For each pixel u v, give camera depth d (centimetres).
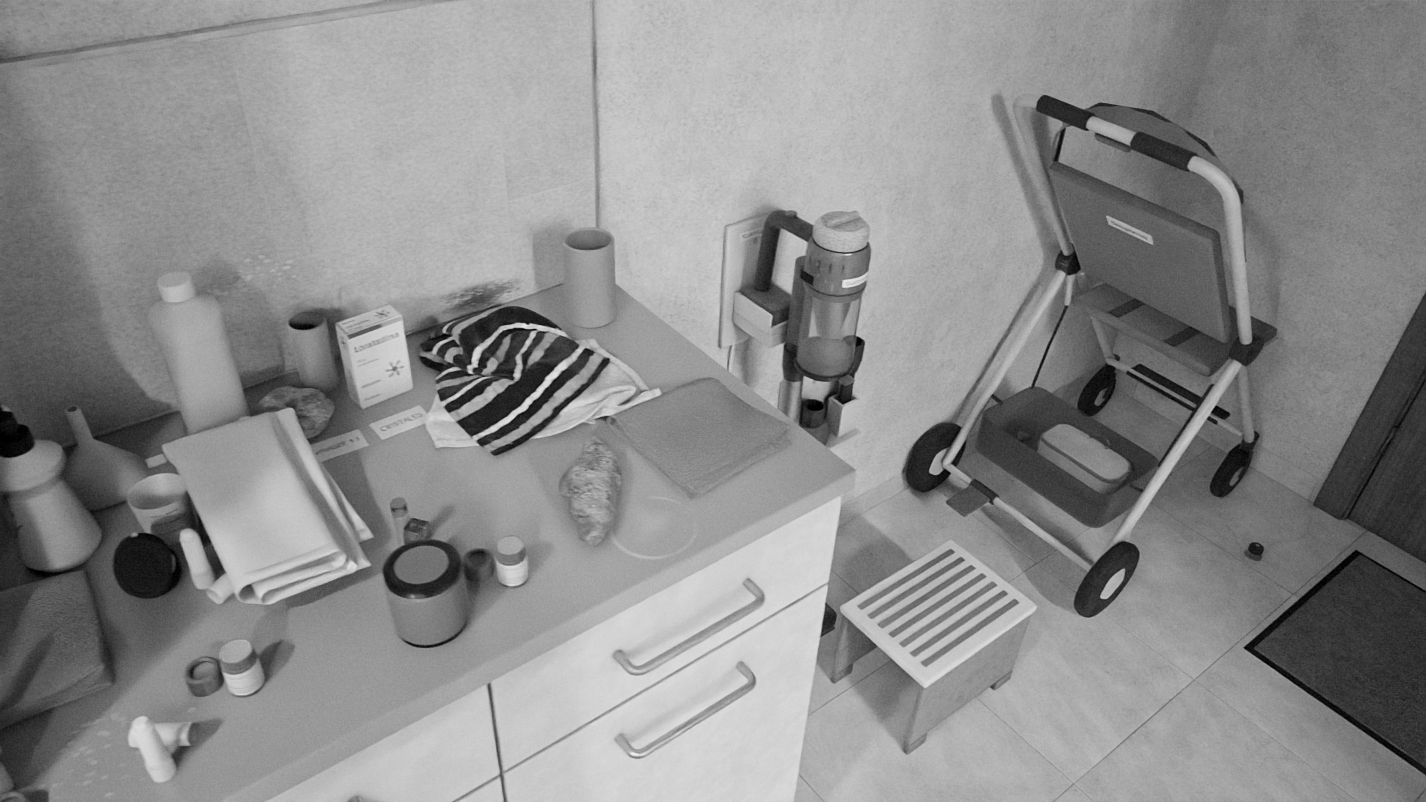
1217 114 241.8
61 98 100.4
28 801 81.3
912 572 200.5
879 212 191.5
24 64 96.9
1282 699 207.5
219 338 110.3
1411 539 239.7
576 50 133.0
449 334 132.2
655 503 114.4
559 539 109.3
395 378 126.6
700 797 141.9
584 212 147.1
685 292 170.2
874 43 168.2
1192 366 216.8
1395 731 201.6
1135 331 225.2
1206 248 182.6
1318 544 244.0
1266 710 205.2
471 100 127.4
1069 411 240.4
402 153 125.3
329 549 97.1
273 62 110.8
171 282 106.5
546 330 135.7
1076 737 198.3
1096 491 215.6
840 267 152.7
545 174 139.7
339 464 117.4
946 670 182.6
